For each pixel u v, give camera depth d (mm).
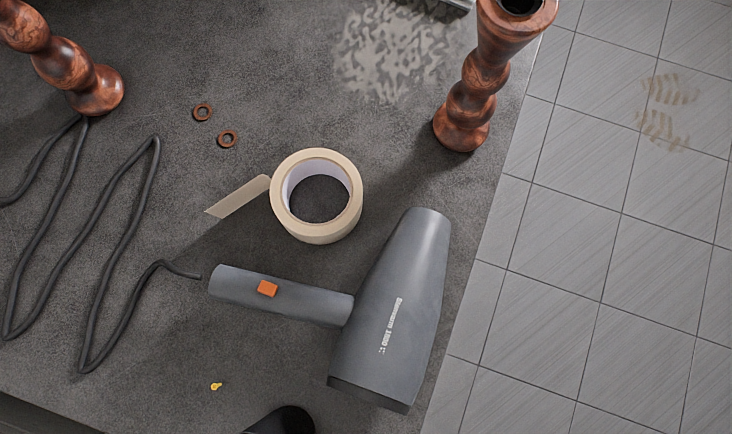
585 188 1430
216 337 440
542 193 1423
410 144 491
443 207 475
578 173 1441
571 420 1269
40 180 475
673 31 1570
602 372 1299
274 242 463
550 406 1276
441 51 518
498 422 1264
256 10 527
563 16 1577
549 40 1554
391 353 355
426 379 434
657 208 1418
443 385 1284
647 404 1281
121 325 434
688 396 1288
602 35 1562
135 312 444
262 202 473
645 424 1268
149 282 452
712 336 1328
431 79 510
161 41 516
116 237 462
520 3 311
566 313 1337
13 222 464
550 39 1555
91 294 448
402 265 390
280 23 524
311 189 477
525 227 1397
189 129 491
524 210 1410
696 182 1440
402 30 524
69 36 515
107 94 476
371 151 488
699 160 1458
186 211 469
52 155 481
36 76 503
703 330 1332
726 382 1298
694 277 1369
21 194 466
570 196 1424
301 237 437
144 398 426
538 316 1334
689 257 1383
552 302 1344
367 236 466
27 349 435
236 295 399
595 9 1587
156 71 507
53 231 462
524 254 1377
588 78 1522
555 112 1490
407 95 504
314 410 426
